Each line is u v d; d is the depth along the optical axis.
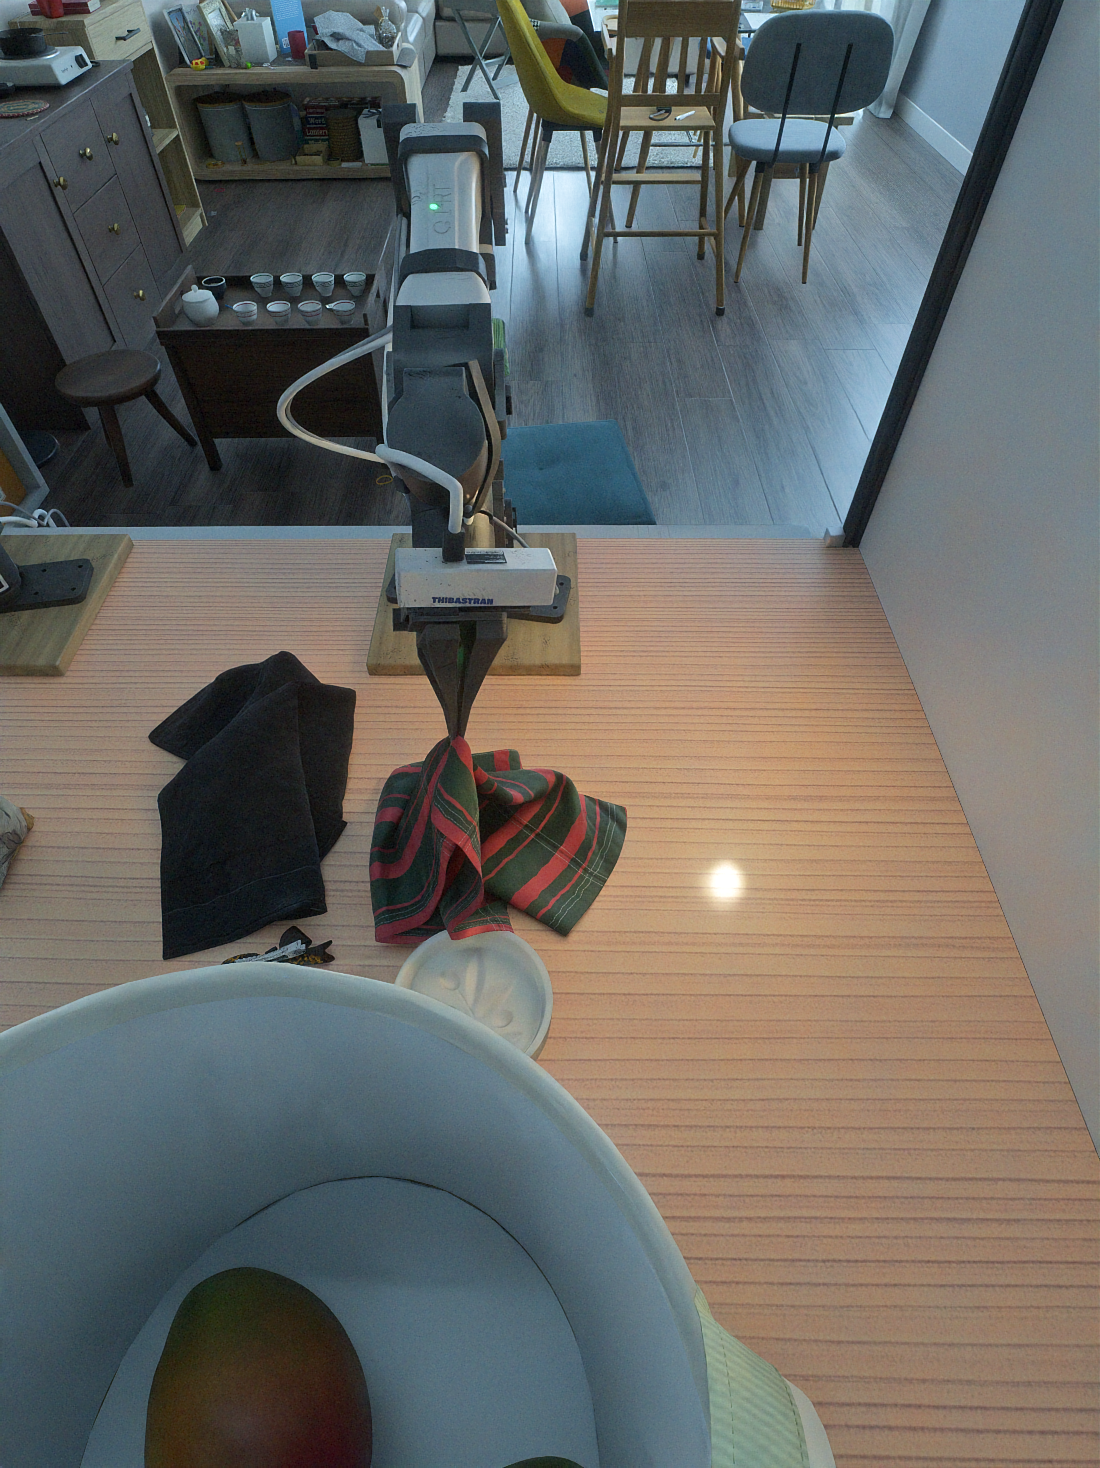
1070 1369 0.458
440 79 5.402
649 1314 0.292
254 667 0.790
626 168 4.131
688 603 0.885
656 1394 0.310
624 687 0.805
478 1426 0.440
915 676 0.799
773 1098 0.555
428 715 0.782
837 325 2.938
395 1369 0.457
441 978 0.599
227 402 2.183
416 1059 0.348
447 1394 0.449
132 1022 0.323
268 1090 0.398
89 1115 0.351
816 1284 0.486
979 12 3.897
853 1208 0.512
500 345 2.226
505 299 3.096
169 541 0.963
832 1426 0.443
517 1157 0.370
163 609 0.884
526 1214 0.436
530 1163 0.360
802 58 2.568
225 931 0.633
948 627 0.733
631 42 5.128
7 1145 0.329
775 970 0.614
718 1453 0.180
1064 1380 0.455
